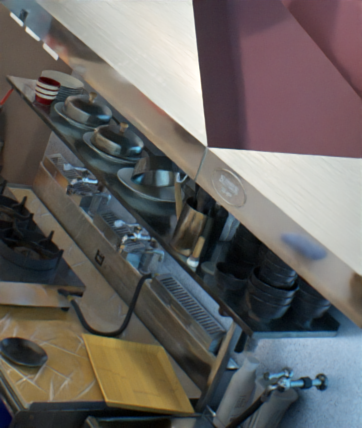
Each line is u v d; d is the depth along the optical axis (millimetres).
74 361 3003
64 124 3659
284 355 2942
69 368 2955
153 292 3382
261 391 2831
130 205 3160
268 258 2674
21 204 3584
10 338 2955
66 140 3521
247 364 2913
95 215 3725
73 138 3553
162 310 3326
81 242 3783
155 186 3355
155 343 3291
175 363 3210
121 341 3171
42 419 2737
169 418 2930
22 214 3588
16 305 3198
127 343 3177
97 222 3707
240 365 3083
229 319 3161
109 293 3516
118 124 3829
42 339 3058
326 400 2779
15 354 2905
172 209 3253
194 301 3277
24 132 4411
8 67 4633
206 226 2919
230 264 2854
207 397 3008
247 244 2973
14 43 4625
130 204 3167
